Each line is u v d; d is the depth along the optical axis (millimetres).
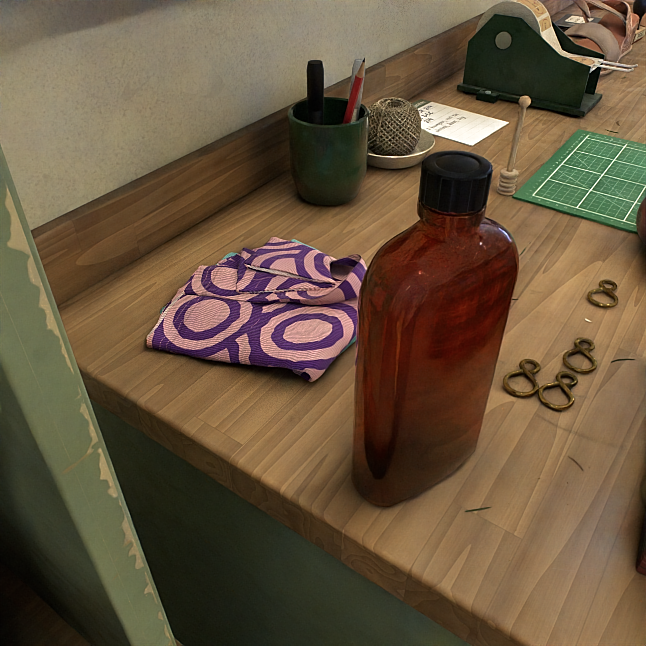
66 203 535
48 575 330
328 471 405
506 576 348
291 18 686
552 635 322
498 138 828
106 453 229
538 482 397
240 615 641
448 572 350
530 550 360
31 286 175
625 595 338
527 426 434
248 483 414
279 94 718
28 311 178
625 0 1224
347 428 433
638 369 478
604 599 337
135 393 460
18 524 301
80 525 231
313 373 449
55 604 374
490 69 927
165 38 557
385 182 727
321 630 531
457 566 353
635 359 487
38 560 323
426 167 273
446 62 1002
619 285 565
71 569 281
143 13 528
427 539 366
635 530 370
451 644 408
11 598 399
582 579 346
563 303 544
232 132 676
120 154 563
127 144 565
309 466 408
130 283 570
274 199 696
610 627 325
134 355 493
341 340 473
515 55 895
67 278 539
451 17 1004
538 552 359
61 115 500
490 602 336
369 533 369
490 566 352
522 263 594
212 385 467
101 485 233
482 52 921
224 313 503
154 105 574
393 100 754
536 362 478
